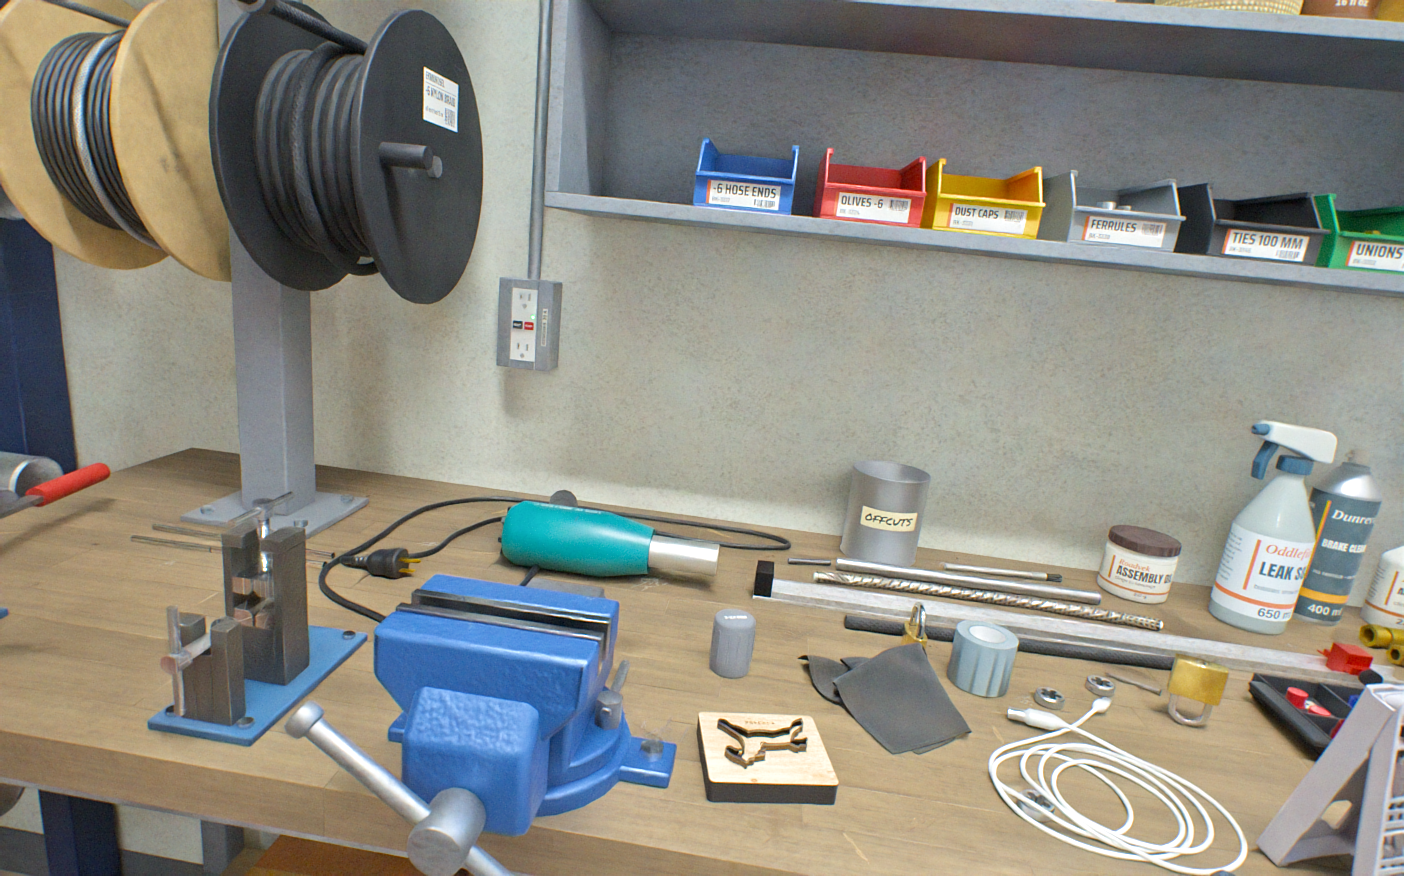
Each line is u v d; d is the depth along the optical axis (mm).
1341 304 958
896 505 974
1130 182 937
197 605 731
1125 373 1009
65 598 719
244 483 938
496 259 1075
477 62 1014
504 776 421
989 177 955
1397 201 908
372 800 514
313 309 1126
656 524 1069
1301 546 880
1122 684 763
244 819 531
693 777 564
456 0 999
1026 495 1063
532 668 423
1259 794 612
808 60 948
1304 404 991
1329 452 883
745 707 658
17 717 553
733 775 544
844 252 1015
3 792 1096
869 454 1077
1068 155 939
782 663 736
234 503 967
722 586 893
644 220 963
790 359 1058
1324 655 840
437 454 1157
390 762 547
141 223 853
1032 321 1007
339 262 833
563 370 1102
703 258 1039
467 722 426
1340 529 927
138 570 787
